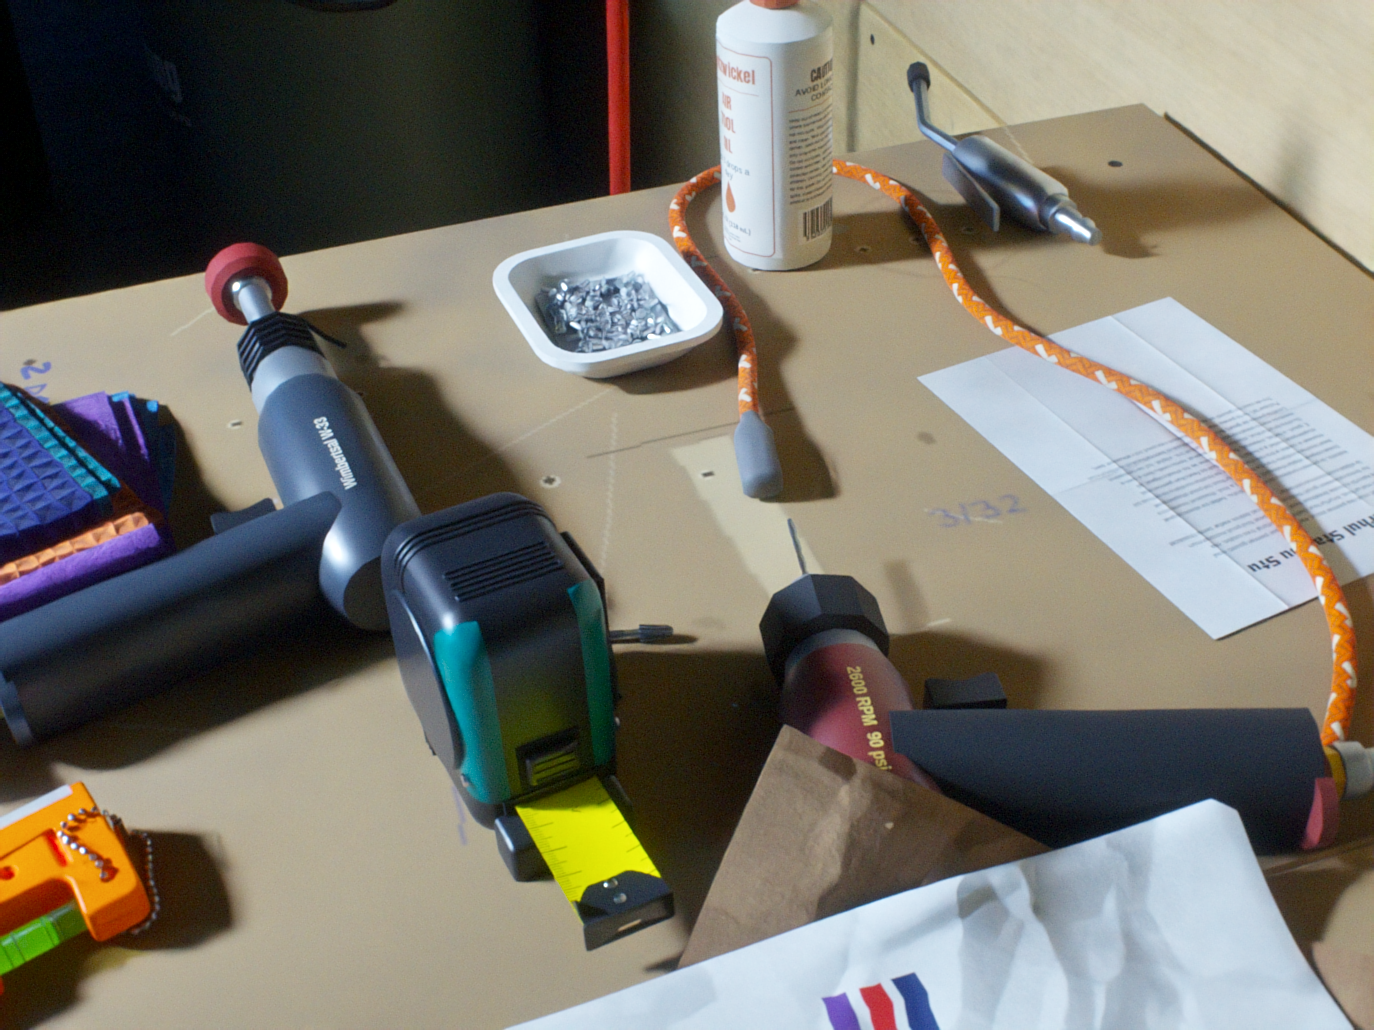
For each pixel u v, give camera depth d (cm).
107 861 47.2
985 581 57.9
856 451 64.2
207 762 52.7
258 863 49.3
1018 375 67.7
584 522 61.5
